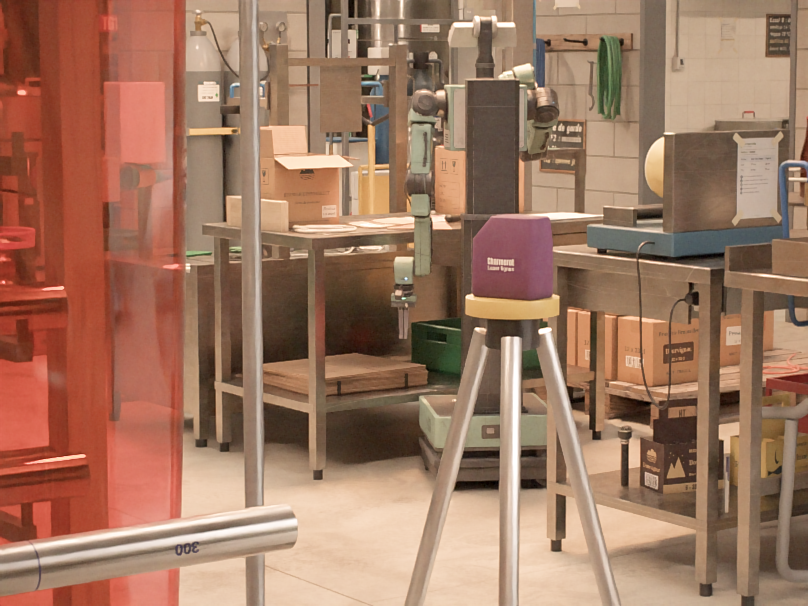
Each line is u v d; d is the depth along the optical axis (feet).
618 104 37.905
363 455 23.670
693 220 17.616
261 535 7.173
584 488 10.341
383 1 57.418
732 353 27.222
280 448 24.105
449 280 26.196
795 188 34.913
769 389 19.714
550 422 18.946
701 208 17.657
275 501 21.247
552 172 40.080
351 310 25.368
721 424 25.582
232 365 24.454
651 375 25.471
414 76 51.323
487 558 18.821
